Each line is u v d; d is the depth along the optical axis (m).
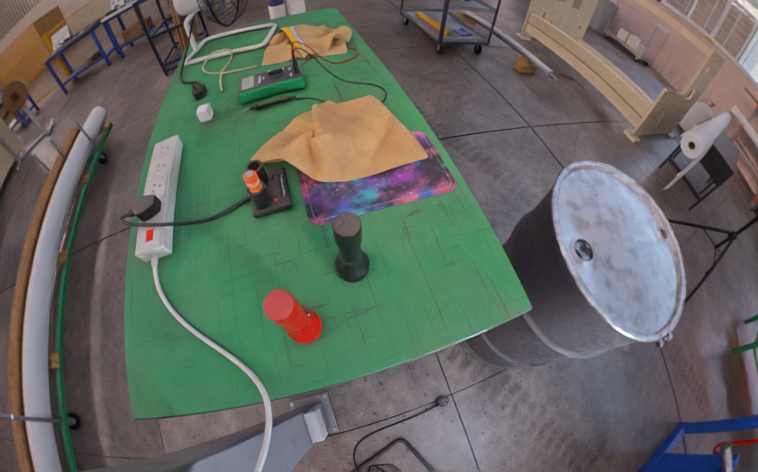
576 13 2.265
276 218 0.404
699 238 1.358
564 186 0.555
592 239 0.494
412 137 0.476
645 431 0.814
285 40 0.674
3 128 1.368
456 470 0.846
